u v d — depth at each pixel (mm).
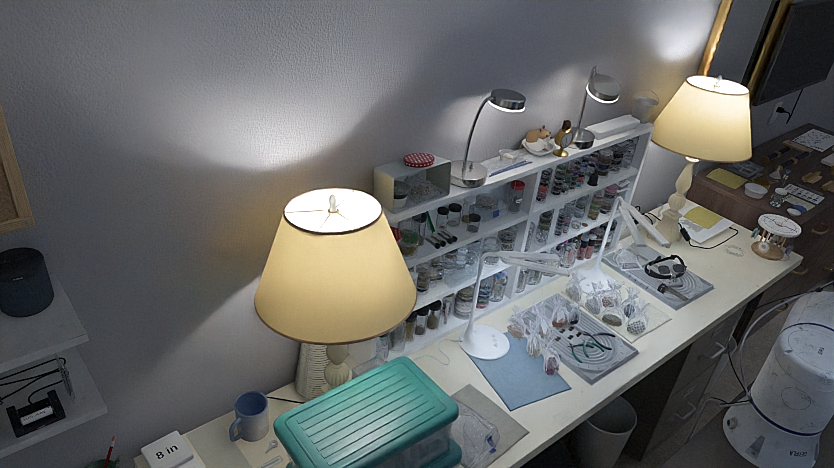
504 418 1716
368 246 1282
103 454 1496
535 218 2173
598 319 2097
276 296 1310
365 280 1283
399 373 1478
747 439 1442
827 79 3415
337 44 1358
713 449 1464
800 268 3001
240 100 1277
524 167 1826
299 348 1755
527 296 2167
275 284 1313
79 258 1223
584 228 2208
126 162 1190
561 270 1811
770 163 3037
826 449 1492
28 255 1088
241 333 1589
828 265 3390
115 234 1246
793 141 3286
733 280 2347
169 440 1534
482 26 1603
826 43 2959
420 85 1567
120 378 1421
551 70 1867
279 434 1339
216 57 1202
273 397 1702
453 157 1777
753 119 3029
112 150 1163
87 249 1225
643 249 2446
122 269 1293
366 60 1427
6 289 1056
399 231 1639
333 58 1369
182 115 1215
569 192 2070
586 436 2404
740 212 2752
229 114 1277
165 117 1196
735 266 2425
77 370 1243
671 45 2227
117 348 1377
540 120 1952
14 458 1347
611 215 2152
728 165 2945
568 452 2553
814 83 3117
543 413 1746
